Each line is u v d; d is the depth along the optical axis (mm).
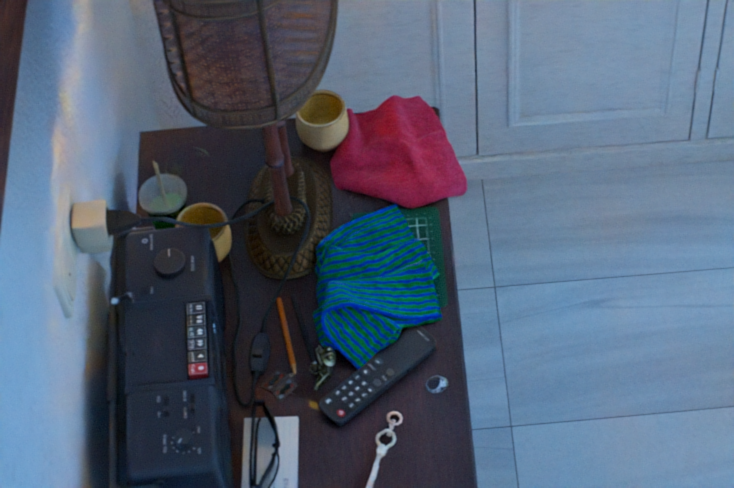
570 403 2888
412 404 2230
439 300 2324
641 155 3158
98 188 2326
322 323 2239
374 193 2423
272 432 2200
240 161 2480
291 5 1806
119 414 2350
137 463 2012
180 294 2157
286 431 2200
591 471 2809
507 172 3166
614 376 2918
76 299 2108
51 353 1931
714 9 2849
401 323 2288
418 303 2306
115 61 2545
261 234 2357
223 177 2463
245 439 2194
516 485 2797
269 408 2173
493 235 3101
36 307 1871
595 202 3142
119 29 2603
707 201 3139
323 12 1935
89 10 2343
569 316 2993
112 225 2058
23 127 1869
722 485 2788
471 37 2859
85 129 2256
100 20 2431
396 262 2352
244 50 1810
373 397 2224
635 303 3007
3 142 1653
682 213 3124
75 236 2052
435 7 2783
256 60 1828
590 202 3142
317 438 2202
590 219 3119
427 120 2511
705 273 3043
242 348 2287
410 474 2169
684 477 2799
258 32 1795
